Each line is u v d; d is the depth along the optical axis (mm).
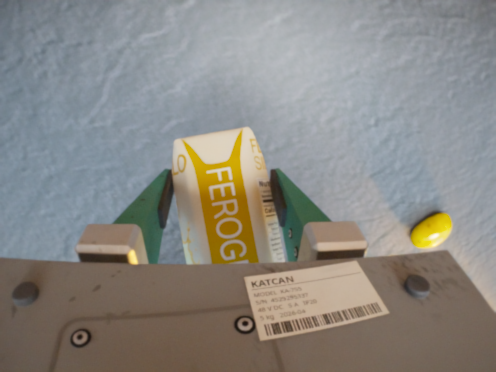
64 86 327
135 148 367
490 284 520
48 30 296
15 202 391
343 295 61
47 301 55
